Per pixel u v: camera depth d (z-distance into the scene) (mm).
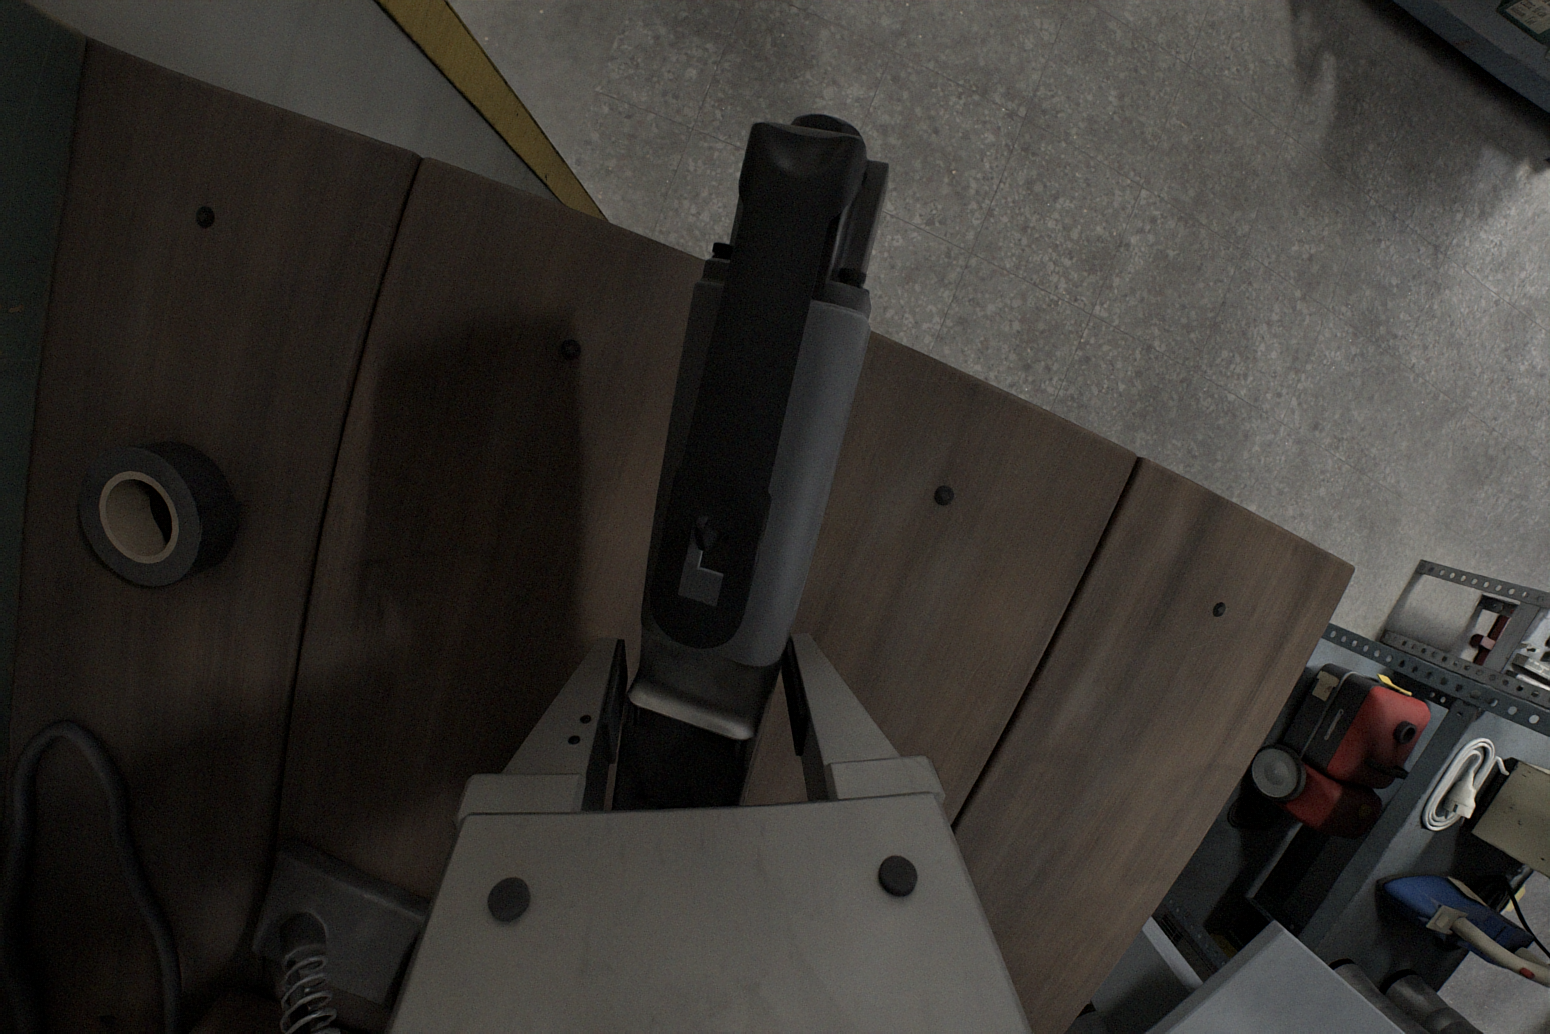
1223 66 1025
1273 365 1170
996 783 258
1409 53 1044
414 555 214
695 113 980
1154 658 251
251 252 185
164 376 191
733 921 75
